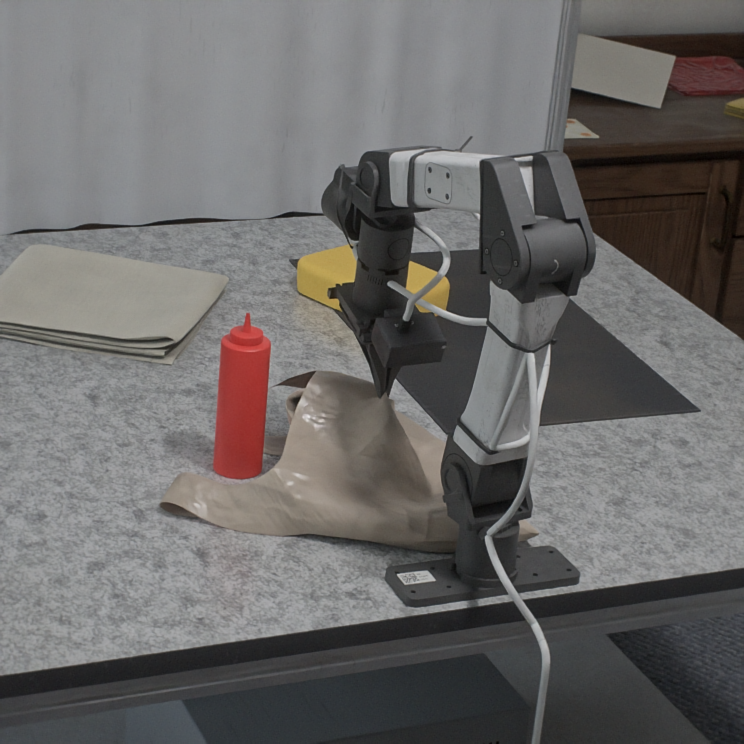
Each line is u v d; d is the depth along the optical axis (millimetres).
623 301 2959
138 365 2610
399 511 2221
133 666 1995
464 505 2118
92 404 2494
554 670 3155
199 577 2138
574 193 2018
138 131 3014
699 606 2278
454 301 2895
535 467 2442
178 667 2016
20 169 2969
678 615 2265
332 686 2655
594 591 2190
